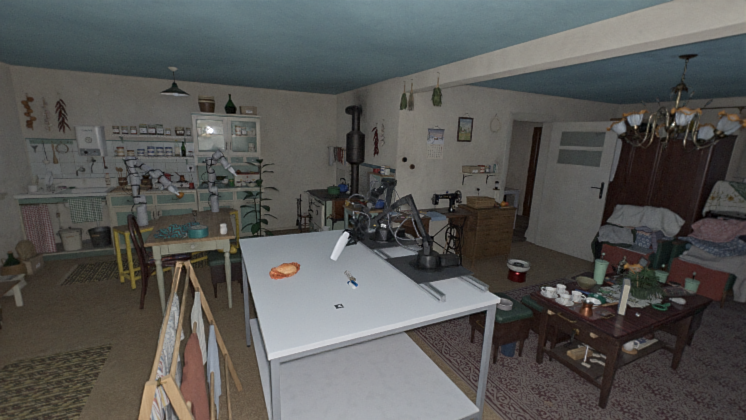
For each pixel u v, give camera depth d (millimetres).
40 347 2556
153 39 2628
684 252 3985
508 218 4530
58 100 4278
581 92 4544
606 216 5493
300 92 5546
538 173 5471
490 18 1921
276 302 1565
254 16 2027
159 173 3515
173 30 2371
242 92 5181
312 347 1271
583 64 2948
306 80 4357
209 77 4393
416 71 3517
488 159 4725
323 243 2442
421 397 1899
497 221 4450
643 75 3316
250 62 3361
